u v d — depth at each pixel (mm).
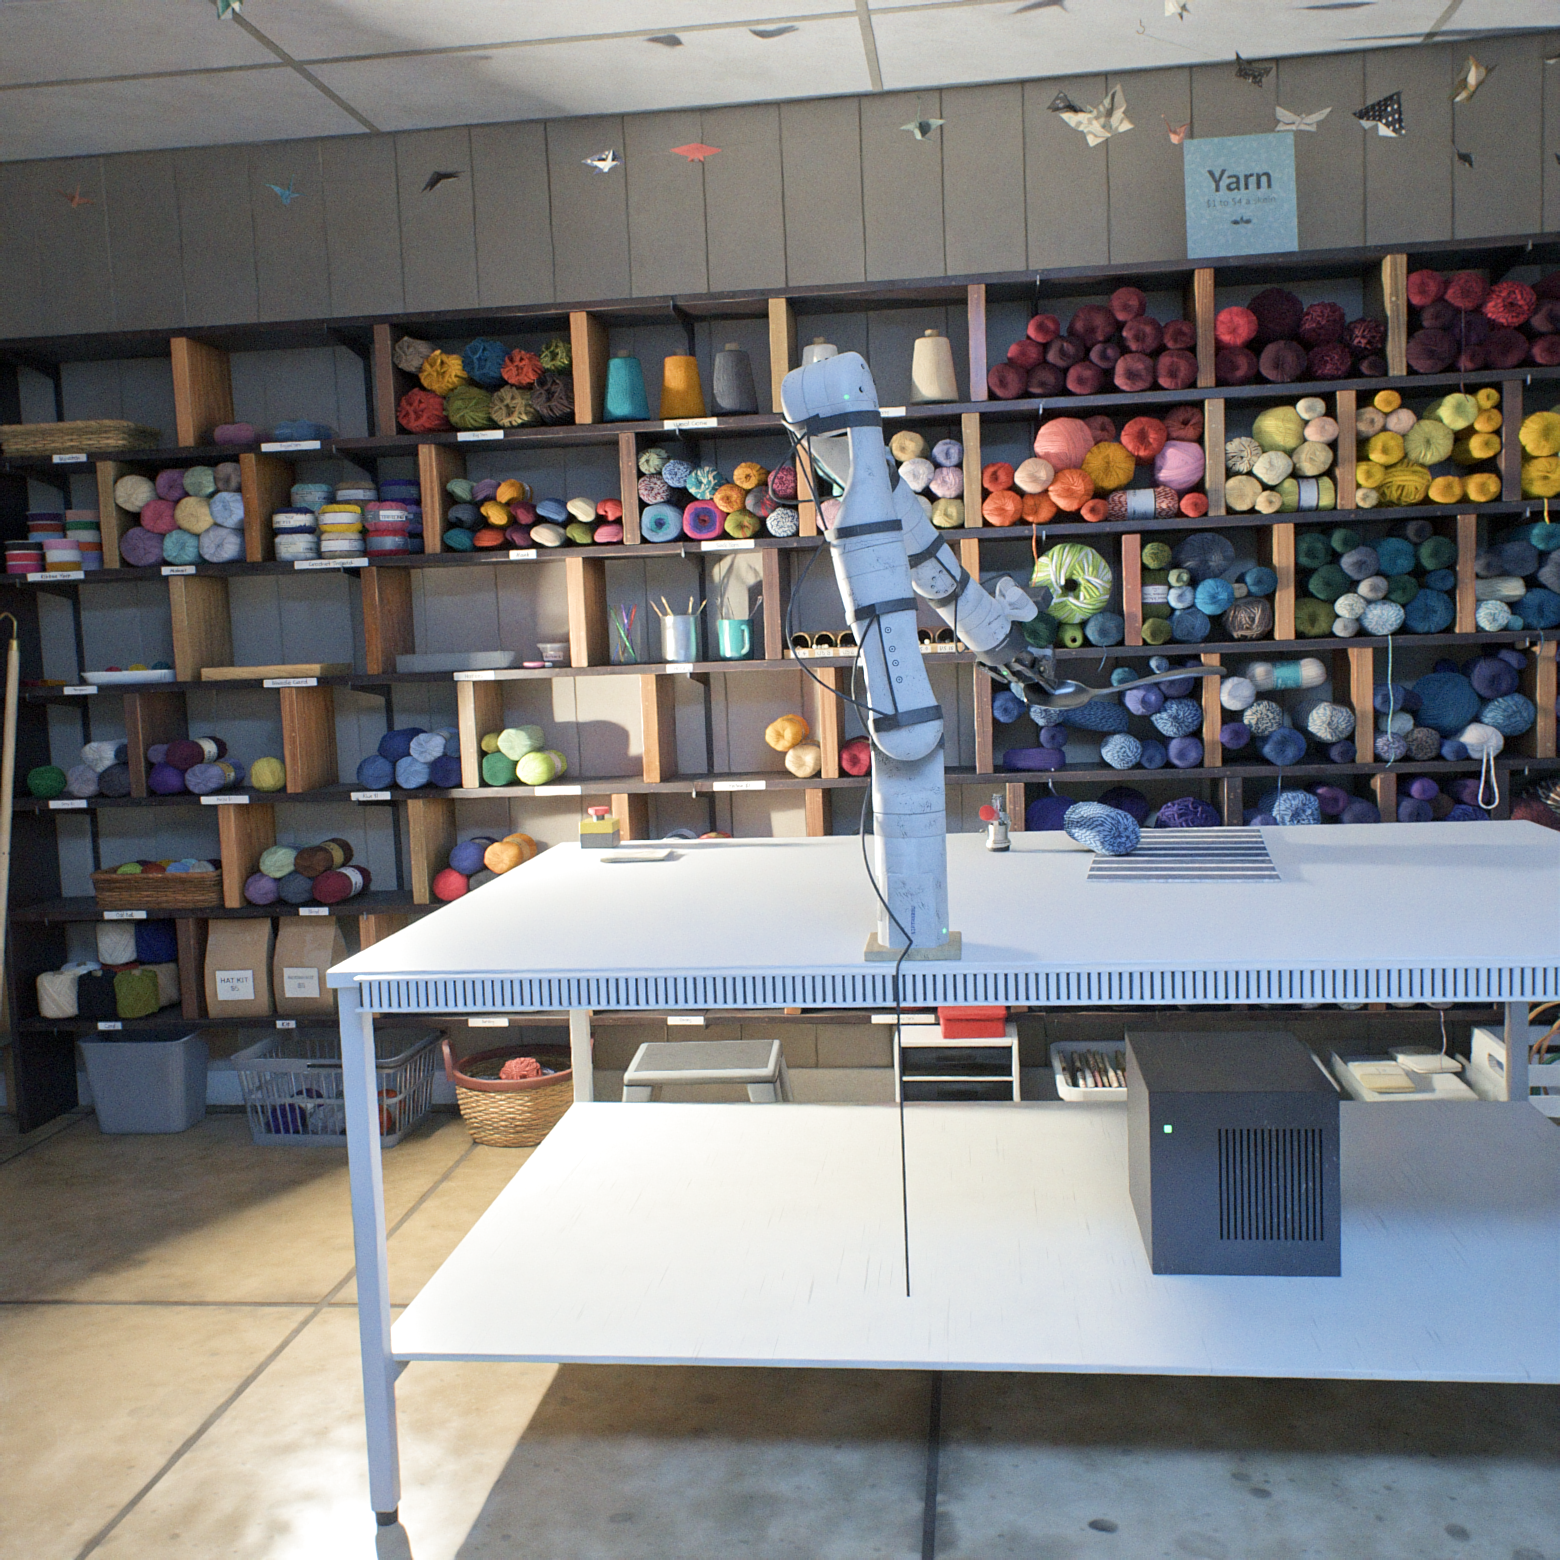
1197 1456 2213
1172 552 3612
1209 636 3690
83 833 4097
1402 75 3522
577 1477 2222
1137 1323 2127
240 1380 2560
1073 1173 2706
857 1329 2142
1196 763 3474
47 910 3893
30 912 3877
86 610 4037
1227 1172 2252
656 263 3770
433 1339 2165
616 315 3632
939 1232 2469
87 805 3830
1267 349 3387
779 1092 3349
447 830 3891
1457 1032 3705
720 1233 2500
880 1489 2160
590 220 3780
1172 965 1897
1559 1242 2344
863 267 3710
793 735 3596
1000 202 3656
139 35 3165
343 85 3485
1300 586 3554
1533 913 2110
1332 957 1893
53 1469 2309
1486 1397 2348
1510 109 3501
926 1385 2446
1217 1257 2266
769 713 3839
